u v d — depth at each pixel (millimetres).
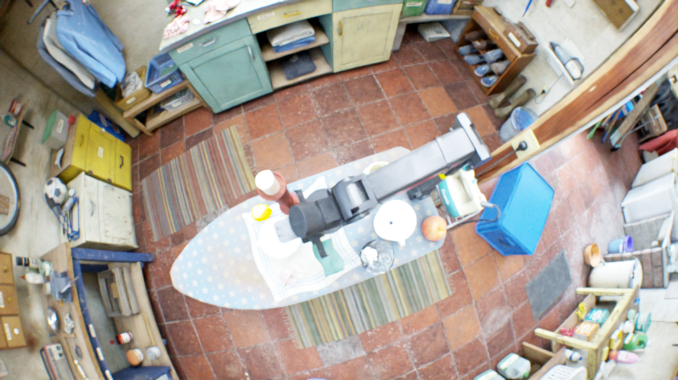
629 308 663
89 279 1108
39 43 407
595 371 585
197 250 717
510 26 1298
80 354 508
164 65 1535
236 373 1300
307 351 1375
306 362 1350
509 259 1533
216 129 1819
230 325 1410
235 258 714
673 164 878
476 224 1614
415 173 373
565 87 1229
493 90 1847
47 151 919
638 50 166
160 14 1144
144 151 1774
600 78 311
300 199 560
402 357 1357
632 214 1430
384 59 1878
